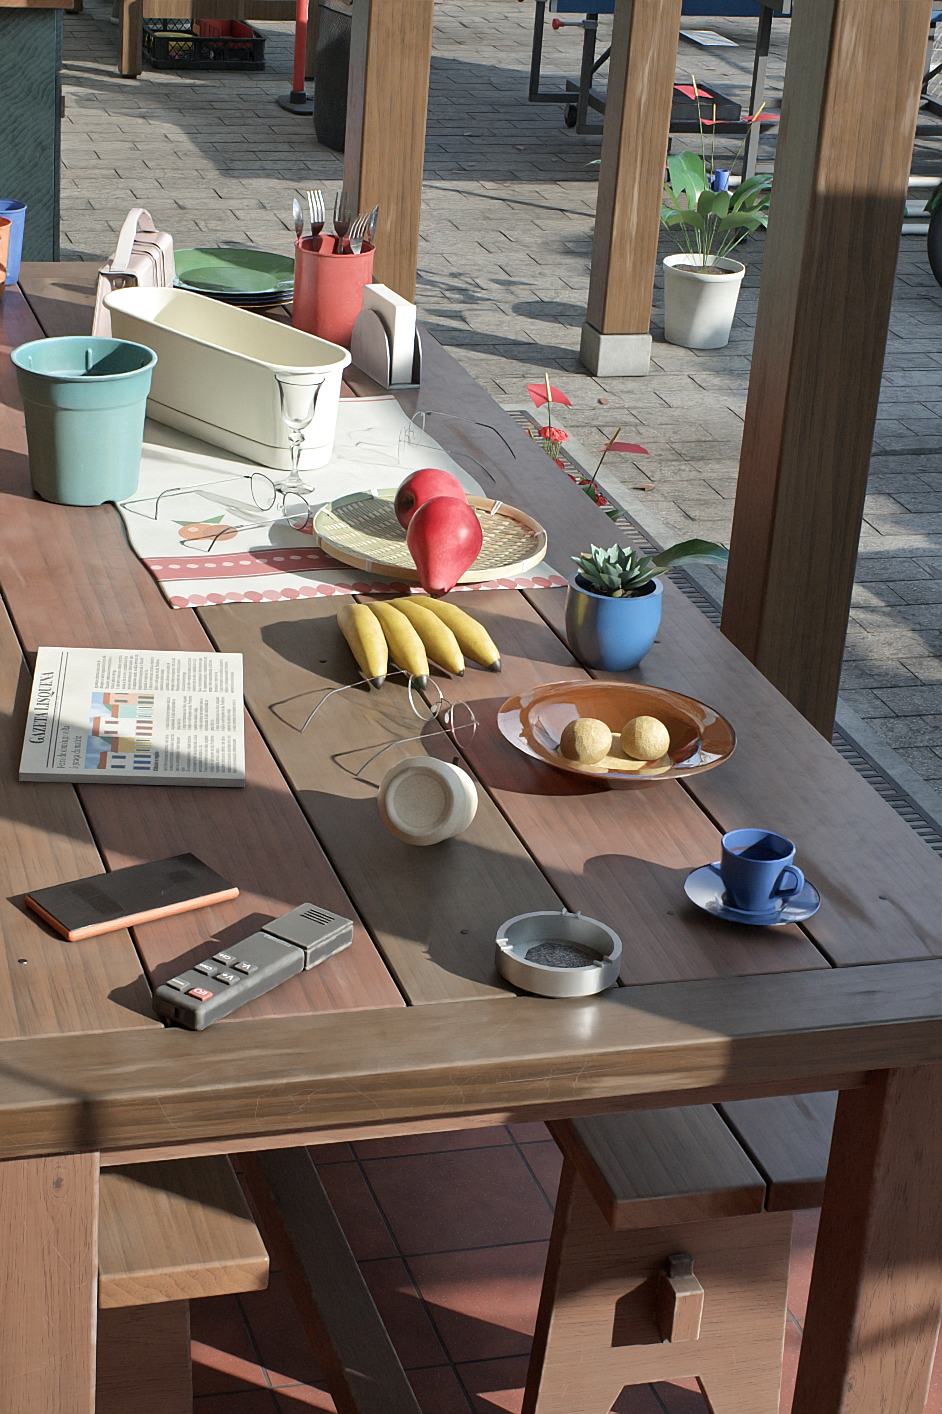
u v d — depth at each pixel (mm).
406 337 3560
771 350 3720
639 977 2171
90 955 2138
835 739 4525
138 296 3443
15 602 2802
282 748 2519
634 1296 2719
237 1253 2315
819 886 2340
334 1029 2061
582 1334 2720
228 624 2787
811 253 3600
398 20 5590
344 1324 2702
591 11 8658
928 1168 2314
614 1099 2226
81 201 7566
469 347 6513
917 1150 2303
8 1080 1962
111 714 2540
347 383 3592
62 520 3034
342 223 3761
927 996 2175
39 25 6013
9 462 3200
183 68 9404
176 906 2205
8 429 3311
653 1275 2715
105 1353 2527
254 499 3117
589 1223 2665
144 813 2376
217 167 8069
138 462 3105
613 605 2700
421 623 2713
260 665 2695
